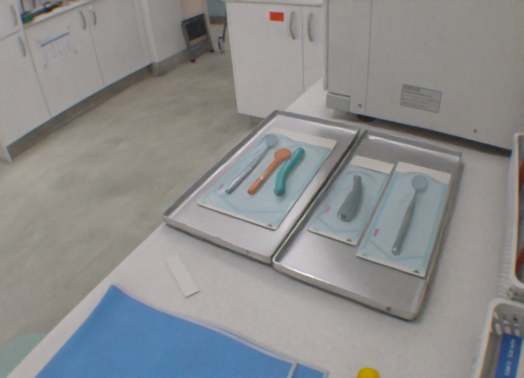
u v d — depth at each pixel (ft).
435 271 1.521
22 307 4.804
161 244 1.753
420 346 1.255
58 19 8.158
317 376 1.199
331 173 2.037
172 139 8.313
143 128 8.828
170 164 7.528
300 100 2.871
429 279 1.492
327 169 2.099
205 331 1.359
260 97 7.671
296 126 2.498
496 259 1.531
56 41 8.306
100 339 1.334
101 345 1.312
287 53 6.803
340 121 2.579
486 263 1.521
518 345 1.102
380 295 1.421
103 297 1.461
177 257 1.677
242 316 1.423
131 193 6.849
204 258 1.672
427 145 2.179
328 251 1.625
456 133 2.192
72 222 6.279
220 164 2.177
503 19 1.693
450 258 1.568
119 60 10.248
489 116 2.023
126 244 5.807
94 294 1.525
